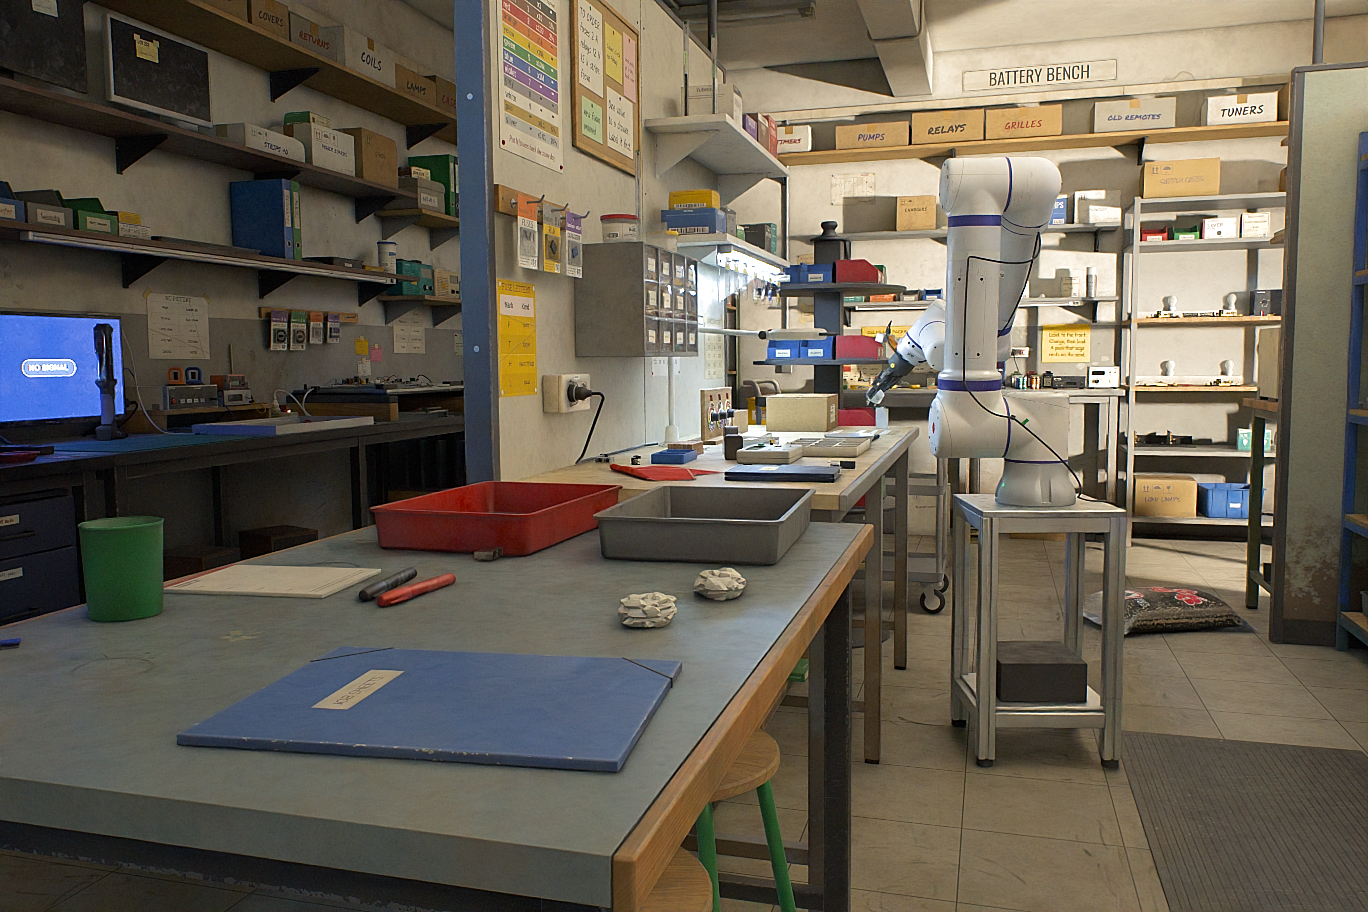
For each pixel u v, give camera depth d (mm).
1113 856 2196
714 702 835
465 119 1914
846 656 1681
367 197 4885
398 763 714
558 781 681
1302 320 3688
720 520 1379
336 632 1062
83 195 3449
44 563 2559
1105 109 5768
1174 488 5697
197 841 658
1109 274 6064
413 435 4156
